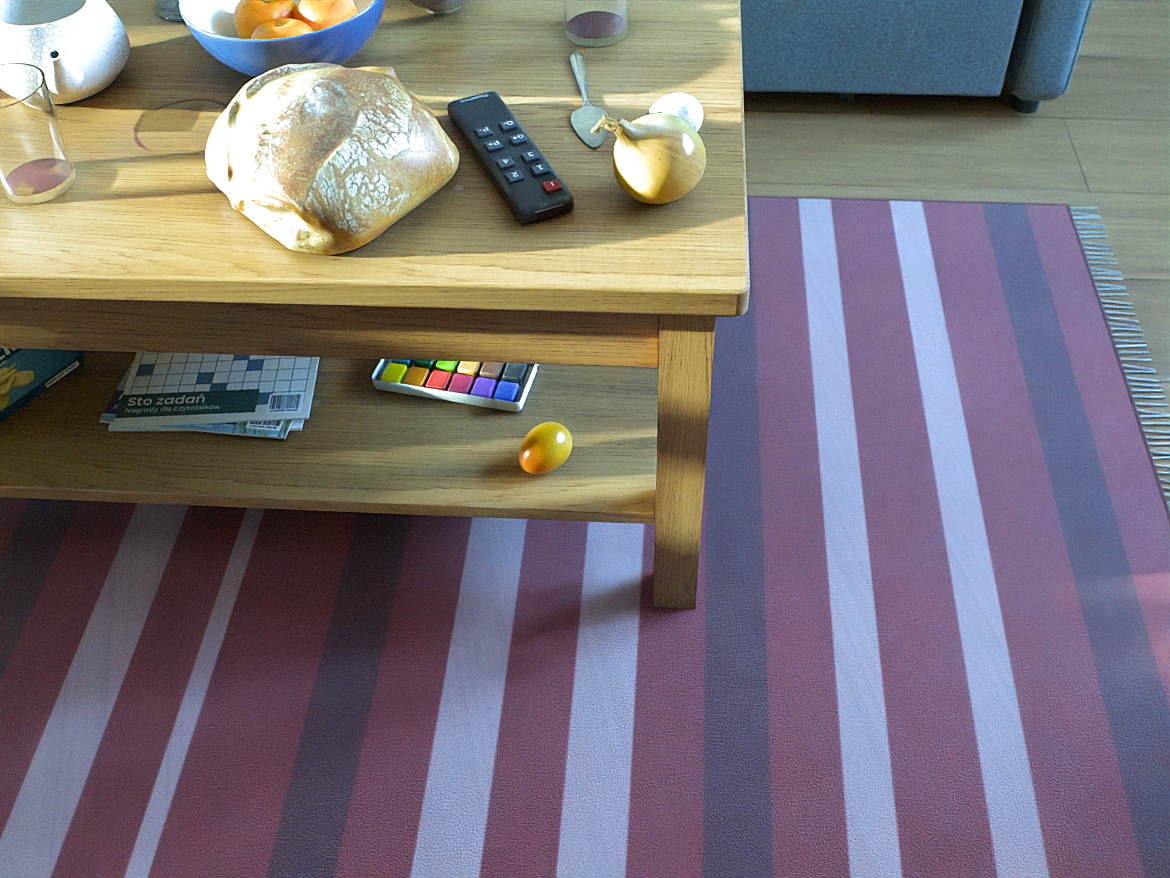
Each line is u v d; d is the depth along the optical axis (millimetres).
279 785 1110
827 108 1865
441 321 975
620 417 1226
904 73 1765
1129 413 1398
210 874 1053
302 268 917
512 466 1185
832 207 1682
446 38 1149
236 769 1123
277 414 1230
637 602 1239
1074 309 1524
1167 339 1490
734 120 1037
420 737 1140
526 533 1304
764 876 1038
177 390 1259
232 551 1300
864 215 1668
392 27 1167
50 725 1159
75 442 1225
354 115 898
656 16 1166
